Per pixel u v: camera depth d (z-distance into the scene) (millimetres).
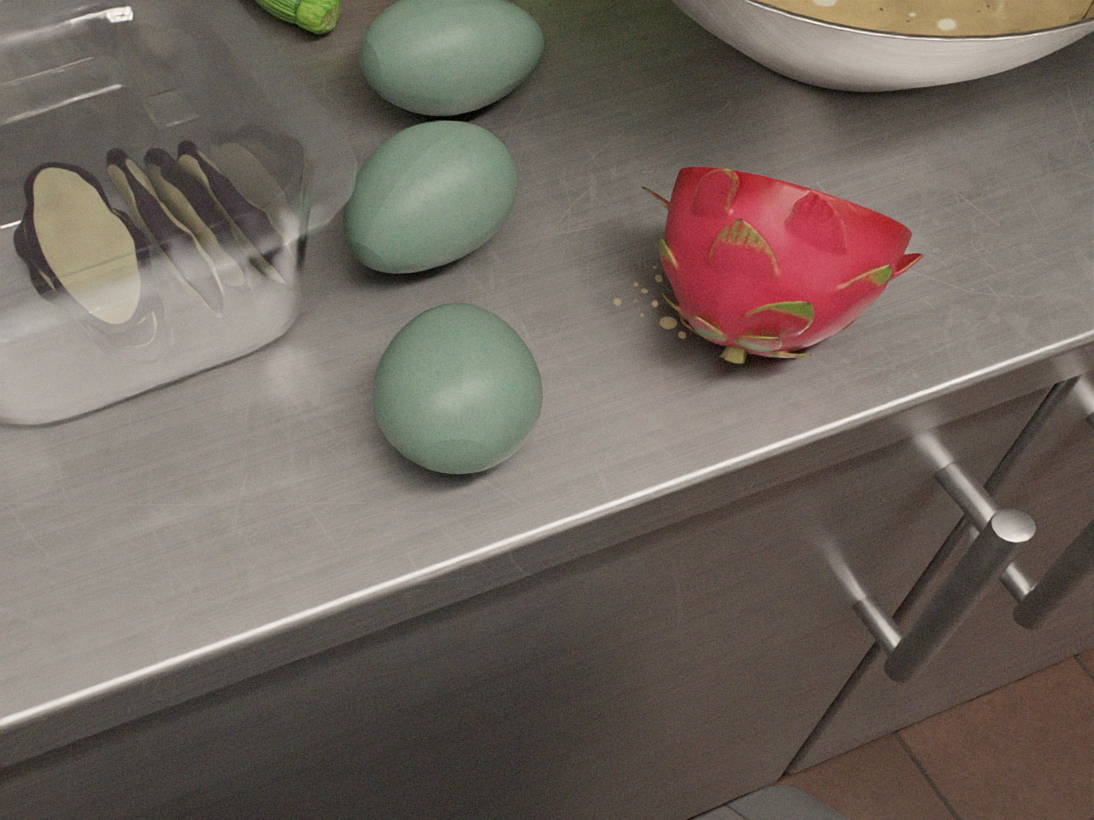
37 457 581
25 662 534
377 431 595
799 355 598
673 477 589
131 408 596
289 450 588
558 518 577
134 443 587
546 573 641
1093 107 714
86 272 577
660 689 882
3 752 537
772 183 563
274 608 550
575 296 637
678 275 591
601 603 705
